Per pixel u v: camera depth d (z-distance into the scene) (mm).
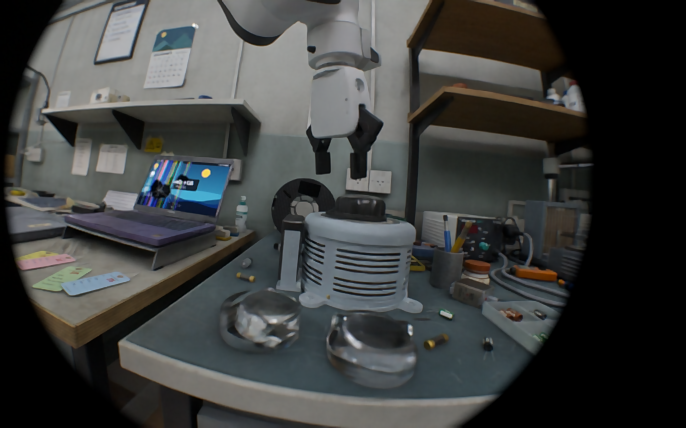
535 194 753
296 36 917
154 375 157
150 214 622
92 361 222
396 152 838
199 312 239
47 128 1089
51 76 1121
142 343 168
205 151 931
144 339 174
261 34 319
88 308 219
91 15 1110
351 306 280
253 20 291
